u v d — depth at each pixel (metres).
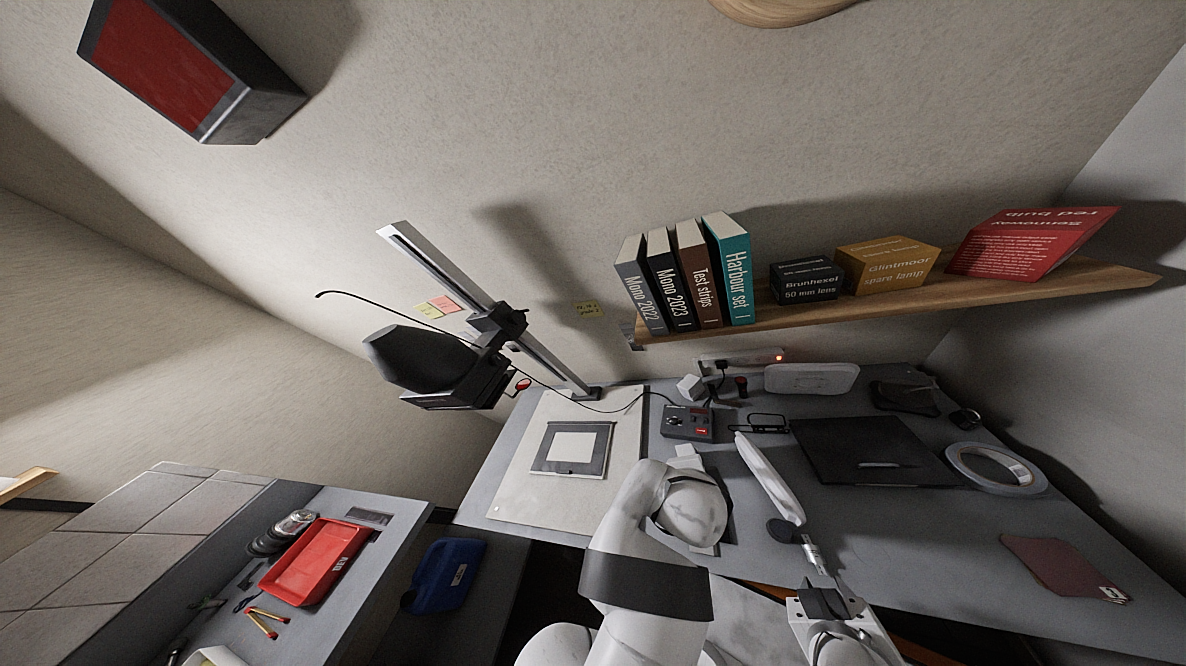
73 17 0.365
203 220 0.639
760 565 0.501
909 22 0.283
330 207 0.564
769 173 0.413
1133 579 0.371
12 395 0.591
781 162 0.399
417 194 0.515
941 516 0.478
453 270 0.561
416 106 0.399
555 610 1.042
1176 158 0.294
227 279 0.826
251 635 0.616
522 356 0.993
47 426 0.614
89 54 0.333
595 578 0.238
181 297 0.815
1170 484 0.362
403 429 1.270
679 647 0.201
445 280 0.560
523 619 1.051
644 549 0.255
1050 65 0.295
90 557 0.617
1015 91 0.314
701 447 0.725
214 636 0.642
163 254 0.764
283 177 0.521
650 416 0.864
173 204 0.610
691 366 0.902
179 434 0.757
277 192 0.550
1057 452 0.481
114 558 0.640
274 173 0.516
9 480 0.529
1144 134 0.310
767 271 0.558
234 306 0.903
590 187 0.464
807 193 0.429
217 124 0.383
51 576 0.580
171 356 0.776
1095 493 0.444
